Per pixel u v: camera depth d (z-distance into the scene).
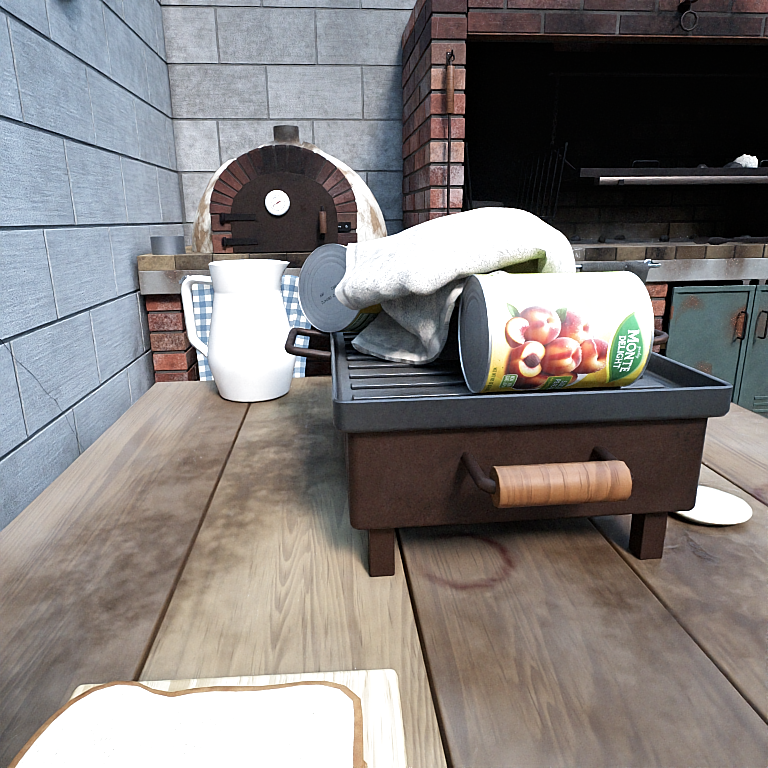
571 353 0.347
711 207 2.818
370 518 0.349
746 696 0.281
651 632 0.322
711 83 2.666
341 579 0.373
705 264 2.175
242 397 0.727
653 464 0.357
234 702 0.209
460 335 0.409
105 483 0.513
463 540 0.416
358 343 0.486
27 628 0.331
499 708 0.274
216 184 1.944
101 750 0.191
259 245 2.001
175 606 0.348
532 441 0.345
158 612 0.342
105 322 1.716
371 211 2.173
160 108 2.381
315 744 0.192
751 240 2.179
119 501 0.480
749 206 2.679
